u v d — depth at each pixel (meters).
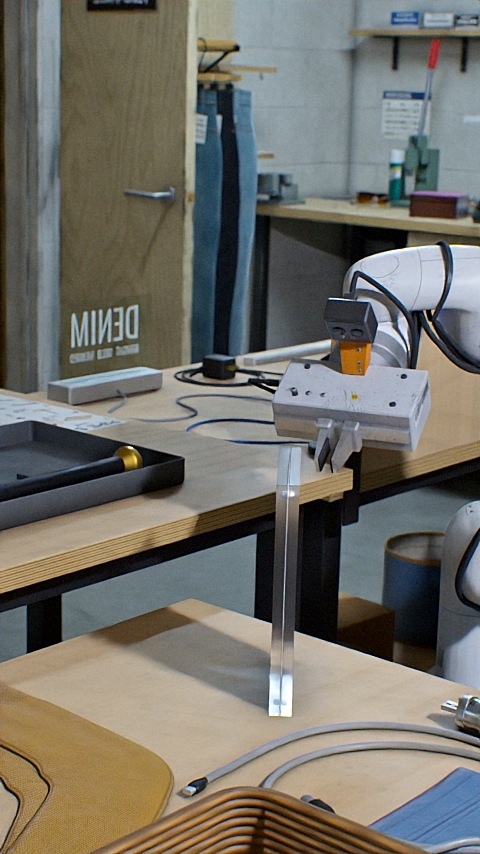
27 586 1.538
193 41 4.303
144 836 0.917
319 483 1.798
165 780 1.198
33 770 1.210
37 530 1.570
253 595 4.145
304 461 1.876
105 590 4.152
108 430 2.006
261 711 1.344
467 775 1.200
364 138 5.853
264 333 5.547
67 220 4.708
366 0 5.754
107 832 1.107
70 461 1.832
